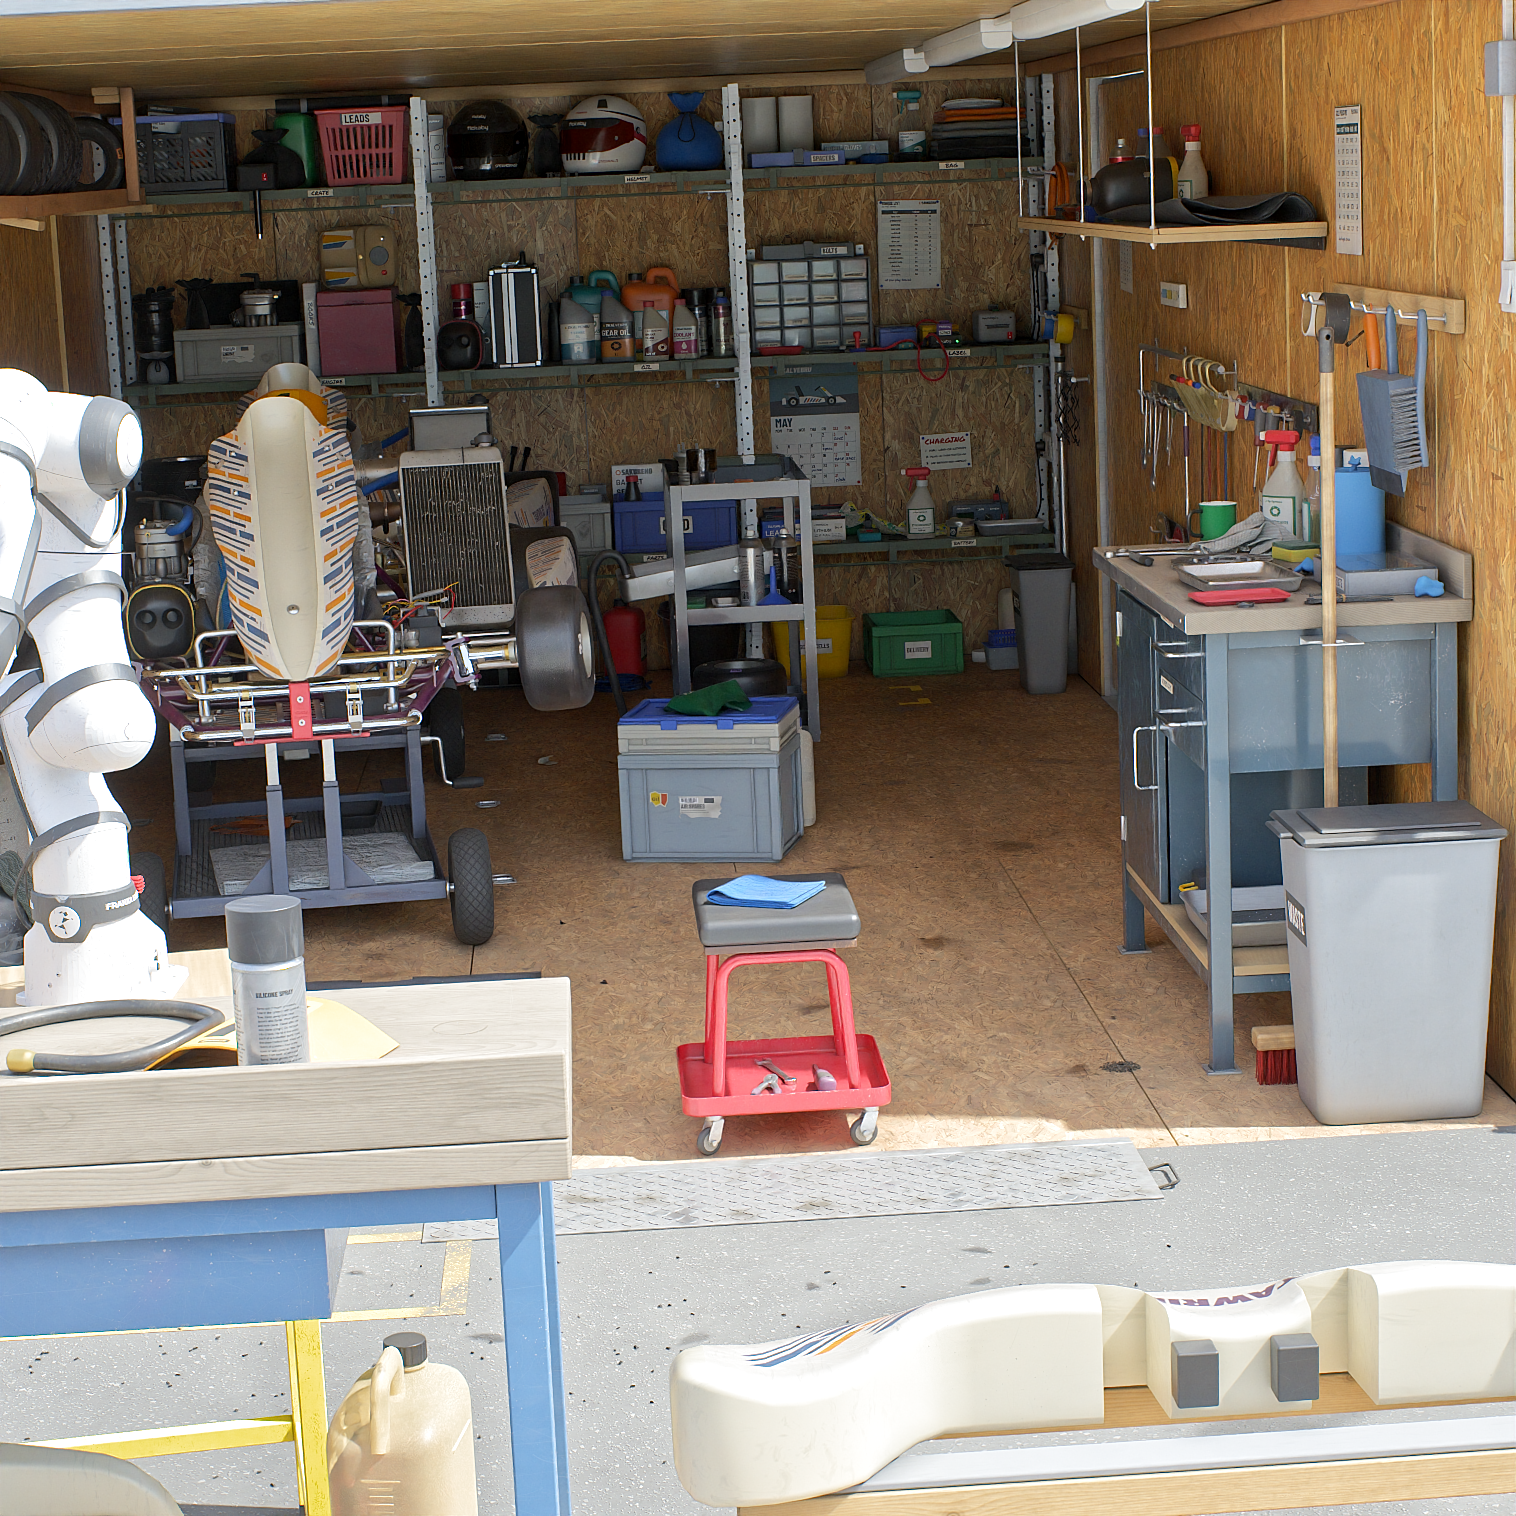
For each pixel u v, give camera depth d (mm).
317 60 7940
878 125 10735
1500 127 5443
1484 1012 5547
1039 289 10819
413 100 10210
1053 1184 5313
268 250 10684
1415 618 5763
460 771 9121
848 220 10781
